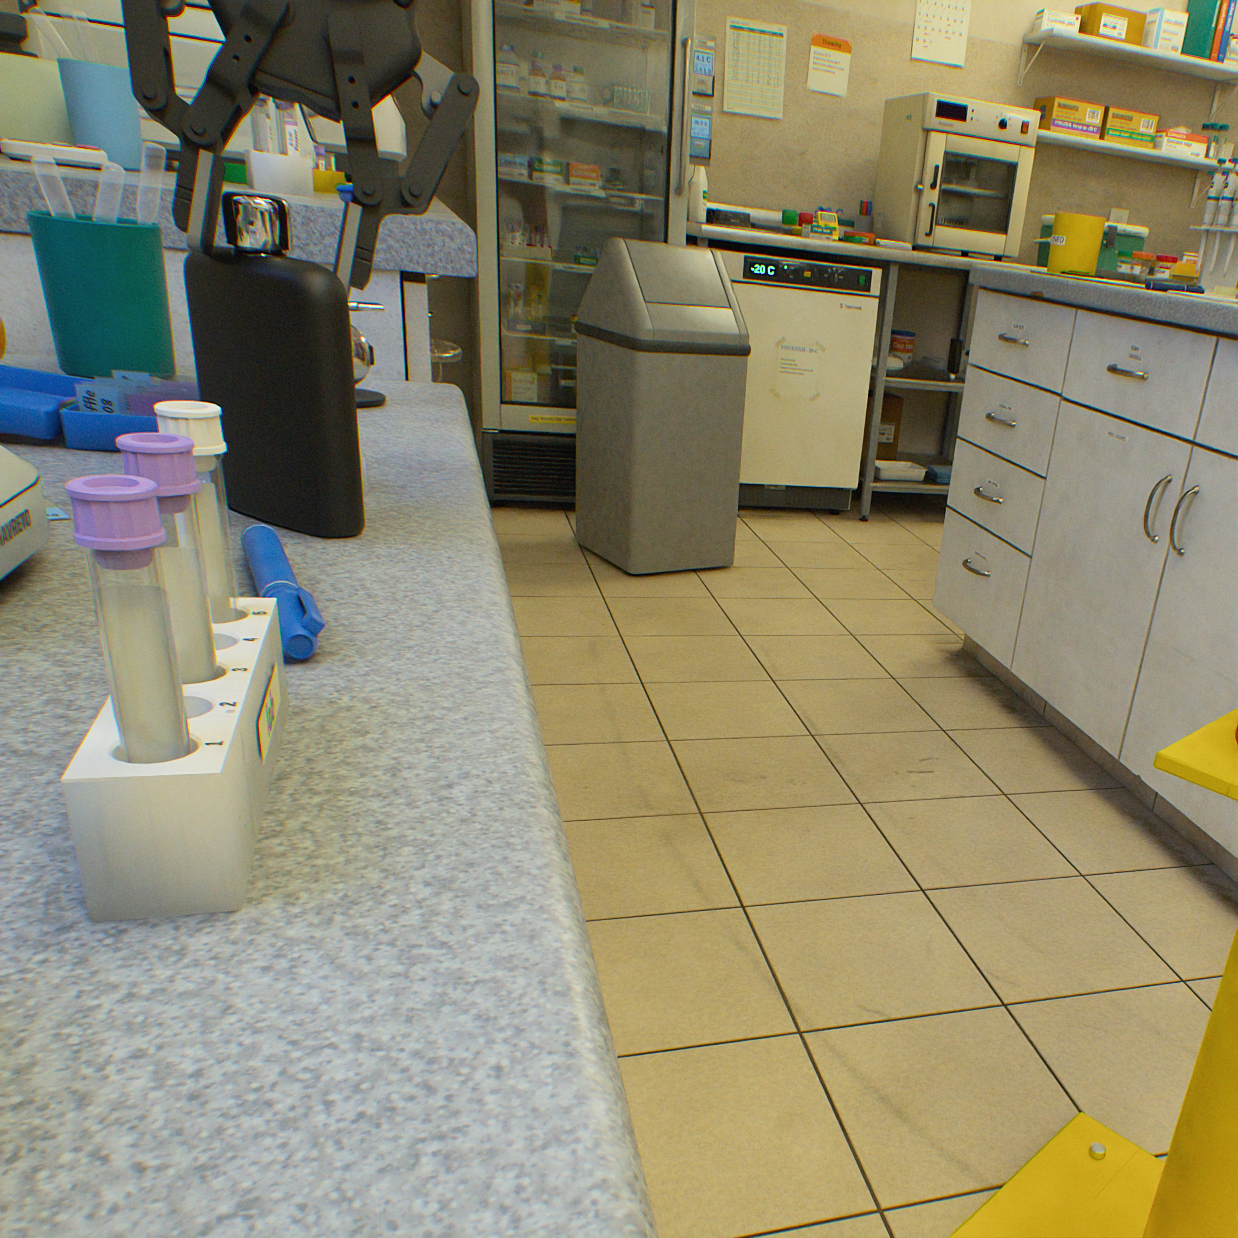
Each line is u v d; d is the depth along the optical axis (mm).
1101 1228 1199
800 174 4091
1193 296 1910
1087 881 1898
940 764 2251
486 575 485
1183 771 752
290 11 450
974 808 2091
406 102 3607
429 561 493
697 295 2978
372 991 230
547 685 2379
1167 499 1906
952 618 2719
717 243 4071
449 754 329
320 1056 211
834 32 3926
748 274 3575
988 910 1774
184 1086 201
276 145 1459
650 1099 1311
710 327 2970
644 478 3017
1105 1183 1258
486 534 545
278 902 254
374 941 245
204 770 235
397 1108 202
